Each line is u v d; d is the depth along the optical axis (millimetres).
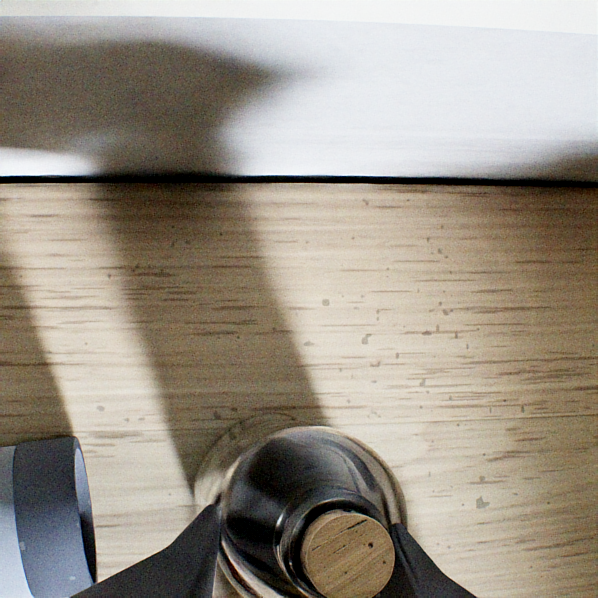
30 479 231
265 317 276
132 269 271
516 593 283
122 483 268
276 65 173
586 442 289
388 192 283
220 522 202
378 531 175
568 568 286
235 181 290
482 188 288
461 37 158
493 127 224
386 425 280
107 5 129
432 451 281
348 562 174
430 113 210
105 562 266
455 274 285
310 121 216
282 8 133
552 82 185
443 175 286
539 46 163
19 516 227
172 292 272
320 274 279
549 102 201
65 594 236
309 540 174
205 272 274
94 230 270
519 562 284
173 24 149
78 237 269
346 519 174
